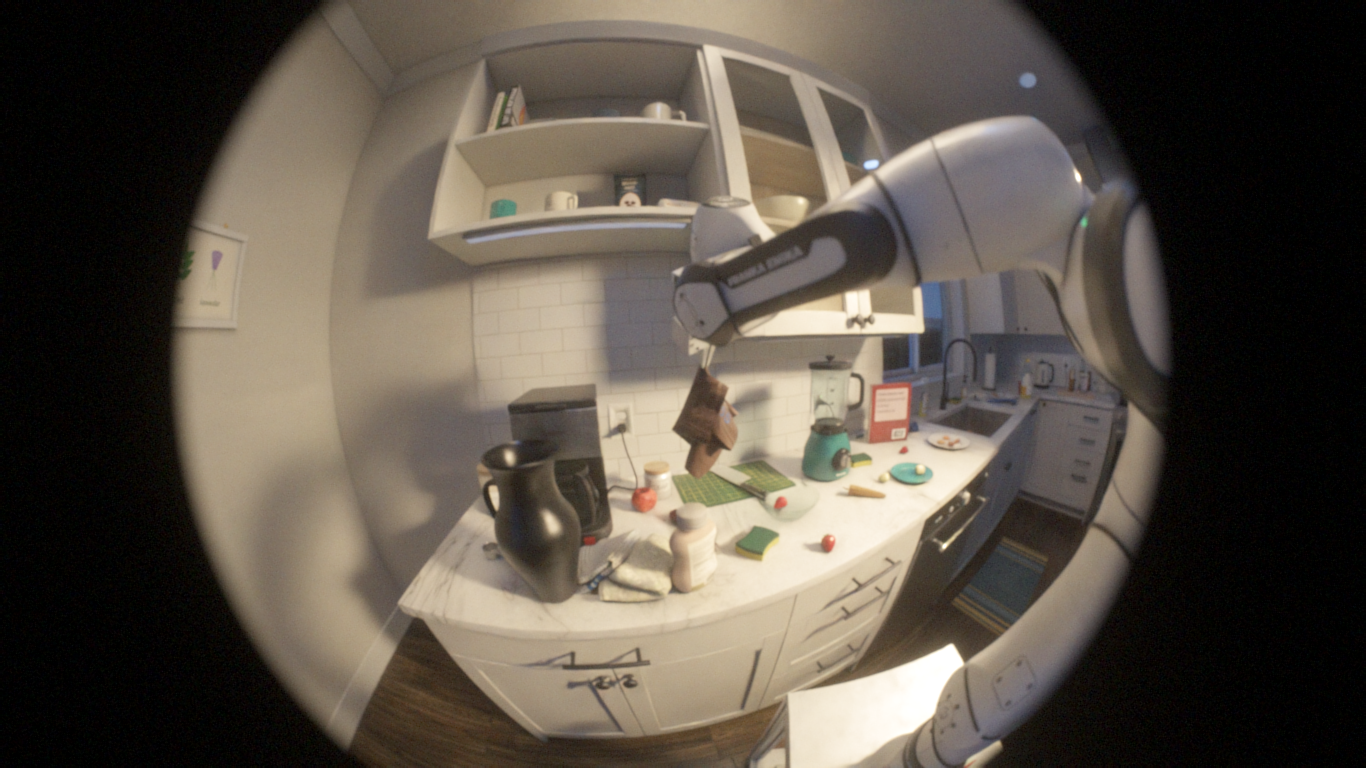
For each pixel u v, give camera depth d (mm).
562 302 898
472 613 316
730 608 385
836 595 477
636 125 641
